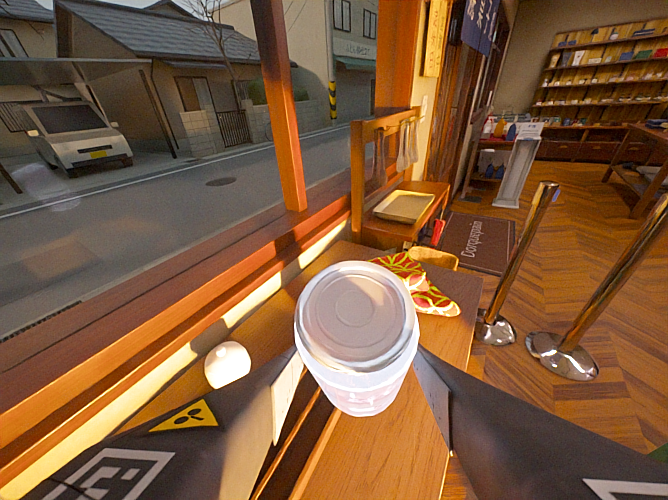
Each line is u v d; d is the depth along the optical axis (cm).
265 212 73.5
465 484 94.8
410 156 103.3
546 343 138.9
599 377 124.8
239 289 50.1
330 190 86.5
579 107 430.5
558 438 5.6
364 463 33.1
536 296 174.6
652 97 383.9
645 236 93.7
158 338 40.9
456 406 7.8
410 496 30.1
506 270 130.9
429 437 35.1
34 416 30.3
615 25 370.1
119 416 39.4
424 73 107.1
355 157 71.1
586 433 5.8
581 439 5.6
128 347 37.3
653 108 388.3
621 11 364.2
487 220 275.6
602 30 380.0
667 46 355.7
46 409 31.1
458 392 8.1
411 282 55.4
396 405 38.9
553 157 449.5
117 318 39.7
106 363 35.4
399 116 89.4
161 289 45.4
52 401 31.4
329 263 73.4
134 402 40.9
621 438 103.4
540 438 5.6
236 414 7.0
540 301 170.4
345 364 9.8
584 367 126.5
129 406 40.4
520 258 123.6
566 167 419.7
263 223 66.9
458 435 7.7
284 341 50.8
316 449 32.4
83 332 37.7
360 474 32.2
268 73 55.5
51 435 29.8
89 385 34.3
